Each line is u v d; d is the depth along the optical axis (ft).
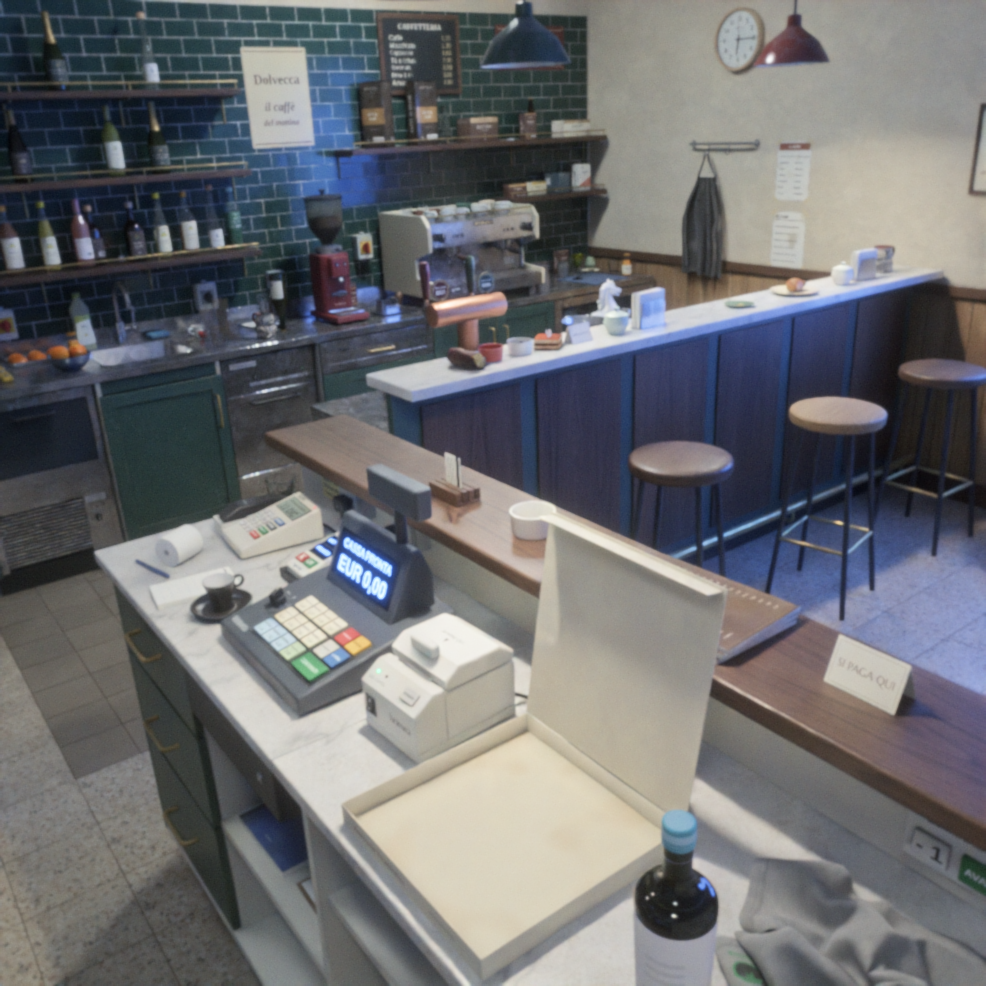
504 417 10.238
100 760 9.599
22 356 13.793
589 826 4.131
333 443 7.382
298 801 4.477
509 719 4.910
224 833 6.635
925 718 3.755
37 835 8.597
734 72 16.251
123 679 11.023
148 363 13.362
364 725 4.915
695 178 17.514
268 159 15.508
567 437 10.897
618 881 3.769
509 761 4.576
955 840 3.529
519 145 18.047
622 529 11.971
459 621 4.995
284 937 6.878
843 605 11.439
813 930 3.515
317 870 4.851
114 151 13.713
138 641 7.050
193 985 7.005
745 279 17.184
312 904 5.808
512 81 17.919
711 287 17.866
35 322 14.069
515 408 10.298
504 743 4.710
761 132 16.120
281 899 5.874
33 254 13.800
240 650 5.549
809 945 3.327
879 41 14.078
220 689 5.293
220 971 7.112
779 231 16.327
